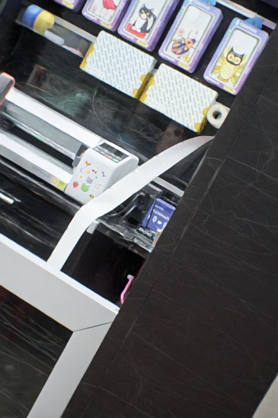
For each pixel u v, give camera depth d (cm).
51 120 229.8
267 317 84.8
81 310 101.3
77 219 215.0
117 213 227.0
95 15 241.2
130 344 88.7
